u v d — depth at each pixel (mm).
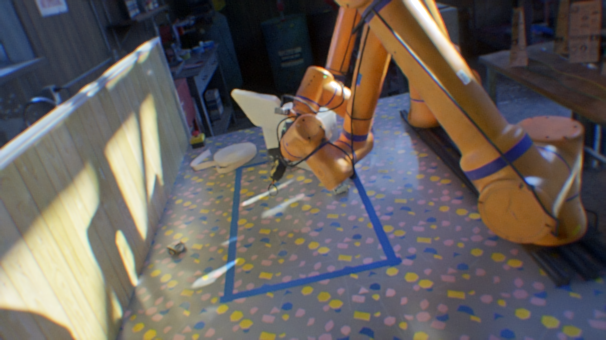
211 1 5194
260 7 5916
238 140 2379
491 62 2396
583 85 1861
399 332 1028
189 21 4620
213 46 4471
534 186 906
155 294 1338
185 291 1322
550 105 3797
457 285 1123
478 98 952
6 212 878
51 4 2732
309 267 1307
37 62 2417
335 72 1726
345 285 1207
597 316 954
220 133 4195
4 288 825
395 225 1407
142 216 1582
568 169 1000
